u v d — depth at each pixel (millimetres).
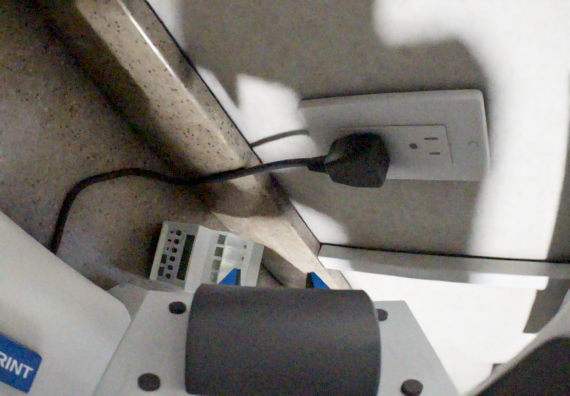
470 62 173
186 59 245
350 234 370
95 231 285
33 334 128
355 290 107
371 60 199
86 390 146
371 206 317
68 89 256
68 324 144
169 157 332
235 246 305
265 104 262
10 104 216
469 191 254
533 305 353
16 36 210
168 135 302
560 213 228
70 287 153
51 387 130
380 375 87
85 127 273
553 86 158
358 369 86
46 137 245
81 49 244
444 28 164
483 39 158
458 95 185
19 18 209
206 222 393
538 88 164
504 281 300
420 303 452
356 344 89
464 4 148
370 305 98
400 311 128
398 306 132
